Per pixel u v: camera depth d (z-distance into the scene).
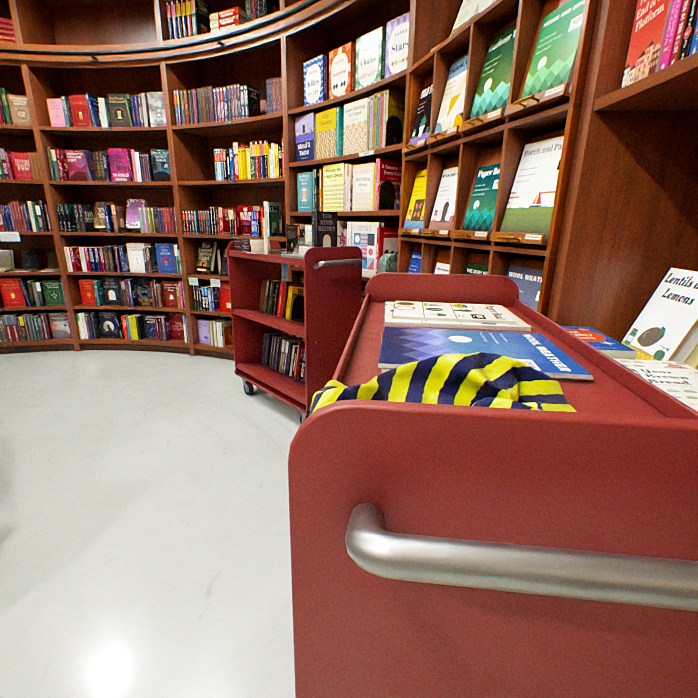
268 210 2.878
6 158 3.136
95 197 3.560
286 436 2.242
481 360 0.476
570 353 0.653
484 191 1.392
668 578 0.220
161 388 2.853
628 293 1.060
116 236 3.646
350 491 0.300
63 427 2.303
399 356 0.591
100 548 1.462
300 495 0.306
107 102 3.105
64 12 3.162
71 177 3.269
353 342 0.664
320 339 2.125
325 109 2.428
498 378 0.462
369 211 2.213
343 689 0.361
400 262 2.013
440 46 1.519
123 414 2.466
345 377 0.538
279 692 1.024
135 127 3.080
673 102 0.874
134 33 3.167
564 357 0.597
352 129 2.234
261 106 3.017
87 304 3.575
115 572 1.364
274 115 2.627
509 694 0.341
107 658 1.097
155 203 3.534
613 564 0.226
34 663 1.082
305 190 2.632
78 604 1.249
